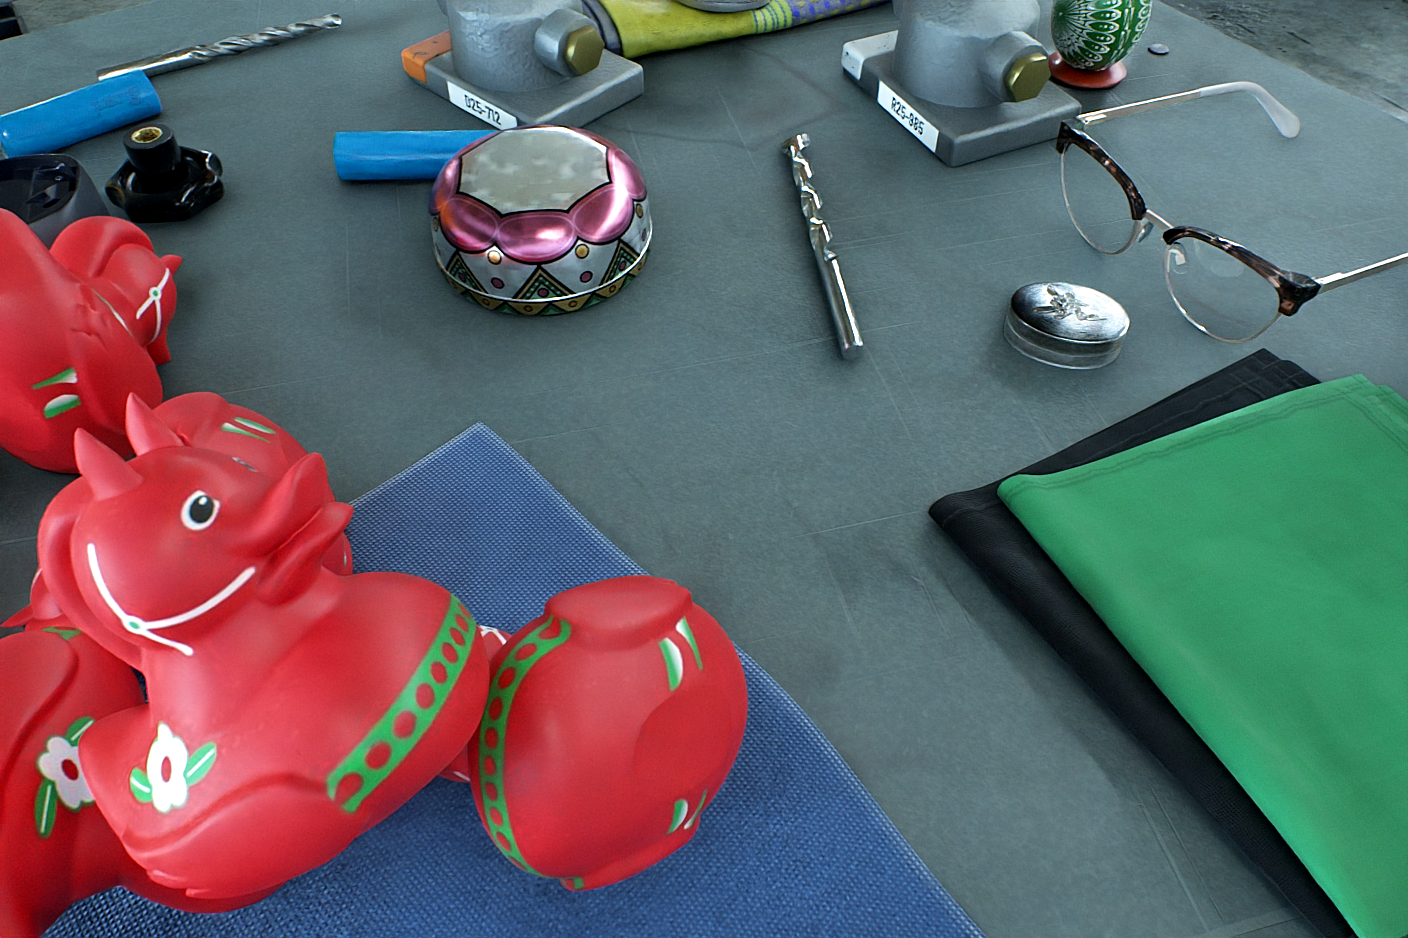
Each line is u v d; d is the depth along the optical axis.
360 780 0.203
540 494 0.374
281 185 0.499
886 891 0.284
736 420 0.399
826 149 0.519
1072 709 0.321
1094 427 0.397
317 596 0.218
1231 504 0.361
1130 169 0.508
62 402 0.344
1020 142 0.514
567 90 0.524
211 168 0.480
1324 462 0.373
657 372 0.416
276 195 0.494
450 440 0.391
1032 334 0.414
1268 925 0.280
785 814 0.298
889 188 0.497
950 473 0.382
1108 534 0.352
